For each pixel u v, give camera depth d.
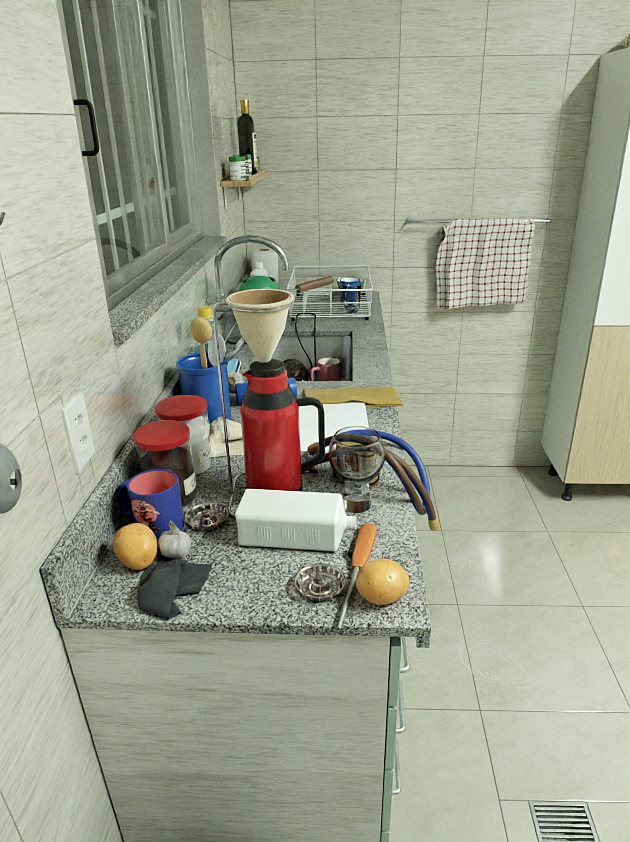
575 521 2.649
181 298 1.647
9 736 0.811
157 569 1.024
